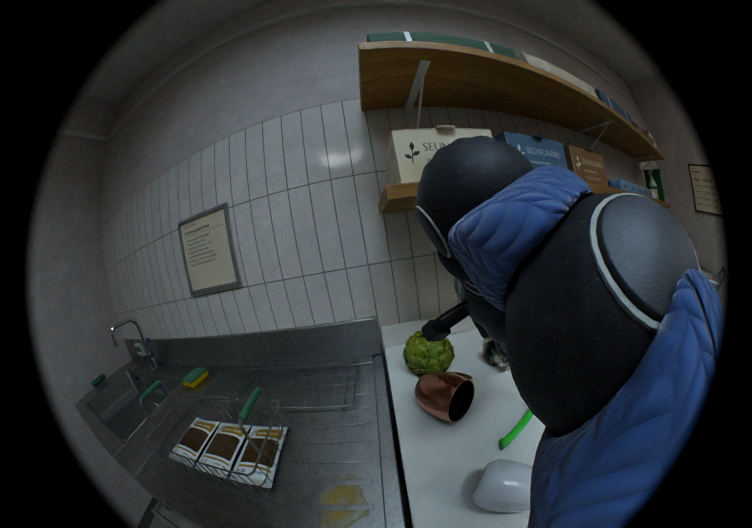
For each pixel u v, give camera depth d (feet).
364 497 0.755
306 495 0.758
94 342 1.352
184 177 1.806
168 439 0.910
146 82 1.191
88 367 1.013
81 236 1.174
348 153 1.902
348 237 2.062
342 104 1.789
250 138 1.798
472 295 0.559
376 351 2.225
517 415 0.992
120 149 1.477
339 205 2.000
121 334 2.152
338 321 2.220
